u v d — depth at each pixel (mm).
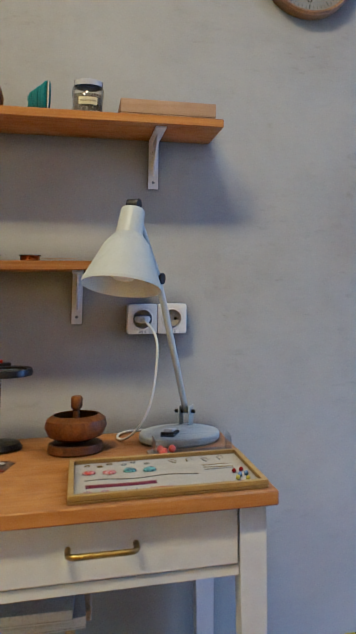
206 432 1276
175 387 1476
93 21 1527
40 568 929
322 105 1656
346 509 1545
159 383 1467
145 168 1518
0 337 1392
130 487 1008
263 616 1001
